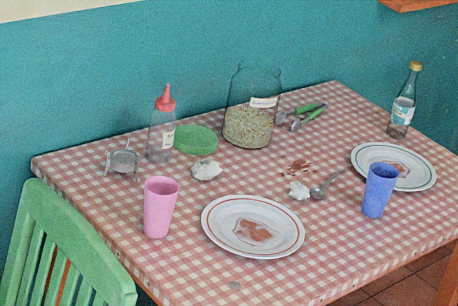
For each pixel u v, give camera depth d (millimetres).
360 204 2022
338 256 1829
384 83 2857
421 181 2133
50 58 1869
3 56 1780
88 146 2039
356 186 2089
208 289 1664
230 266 1738
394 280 3023
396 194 2088
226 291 1668
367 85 2792
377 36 2687
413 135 2375
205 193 1951
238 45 2267
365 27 2618
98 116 2057
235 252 1748
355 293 2924
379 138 2325
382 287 2977
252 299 1660
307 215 1944
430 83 3071
